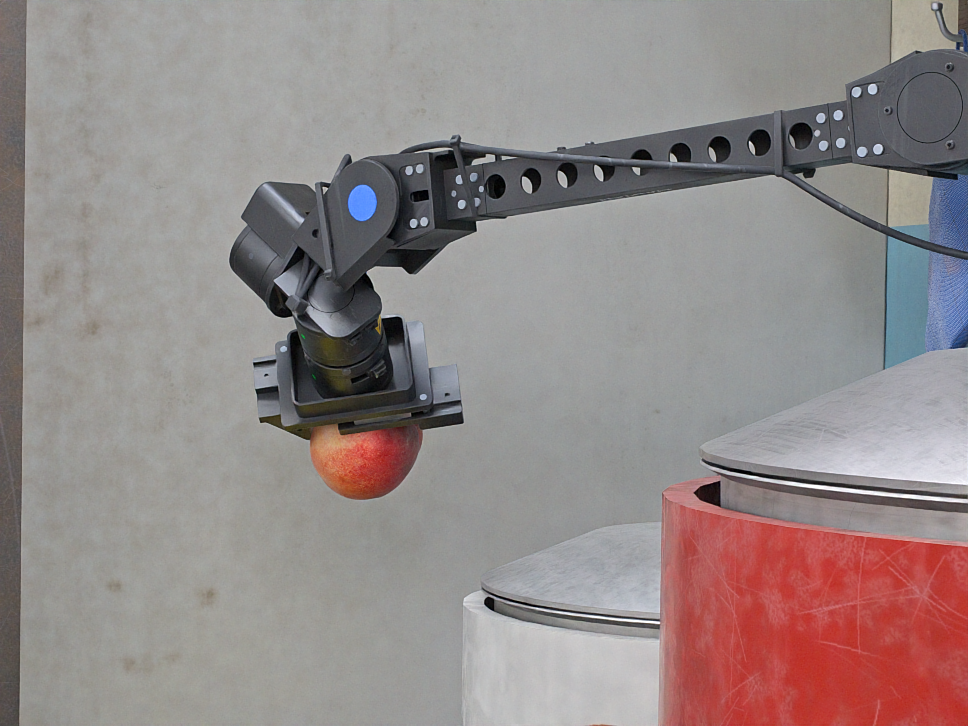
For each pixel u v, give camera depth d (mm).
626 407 2049
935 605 729
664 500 898
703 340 2062
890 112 1310
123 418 1954
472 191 1506
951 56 1291
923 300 2021
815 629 766
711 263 2062
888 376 879
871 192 2093
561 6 2026
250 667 1983
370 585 2003
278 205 1583
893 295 2085
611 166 1482
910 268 2049
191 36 1958
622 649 1218
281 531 1986
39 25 1930
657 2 2045
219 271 1968
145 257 1954
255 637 1983
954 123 1290
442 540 2016
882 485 761
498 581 1325
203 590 1973
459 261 2013
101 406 1950
